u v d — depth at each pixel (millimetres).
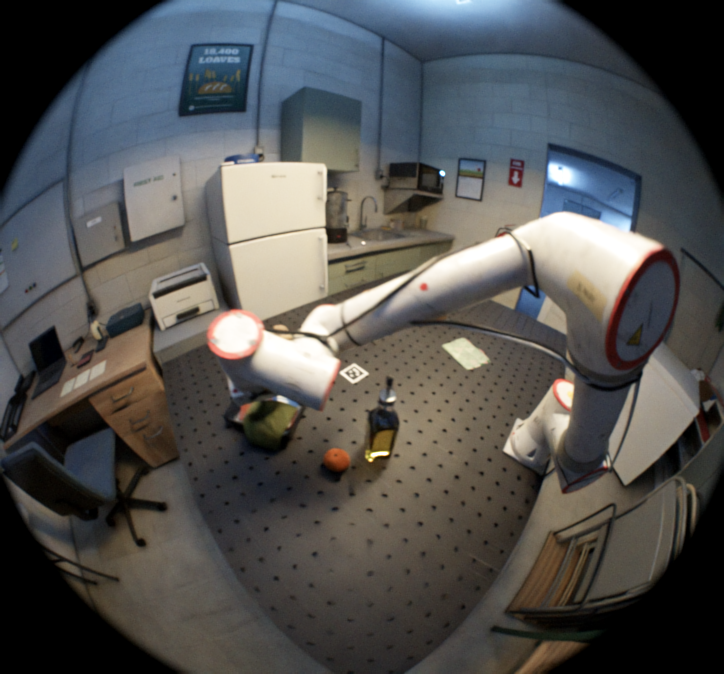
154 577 332
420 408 646
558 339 982
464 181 2002
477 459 494
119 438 954
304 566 283
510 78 971
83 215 528
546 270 191
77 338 733
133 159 628
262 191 869
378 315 321
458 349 886
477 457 499
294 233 1094
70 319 660
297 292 1273
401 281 316
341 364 802
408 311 307
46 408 301
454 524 359
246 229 908
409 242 1829
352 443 558
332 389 702
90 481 354
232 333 279
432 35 841
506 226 1901
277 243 1053
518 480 424
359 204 2033
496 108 1306
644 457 540
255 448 507
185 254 1202
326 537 343
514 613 301
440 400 671
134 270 968
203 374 708
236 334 280
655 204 574
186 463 427
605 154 778
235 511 359
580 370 174
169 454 942
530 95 968
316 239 1200
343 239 1599
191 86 578
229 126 950
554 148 1195
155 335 904
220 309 1141
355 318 323
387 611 204
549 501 817
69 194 369
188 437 493
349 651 120
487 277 261
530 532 697
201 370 724
